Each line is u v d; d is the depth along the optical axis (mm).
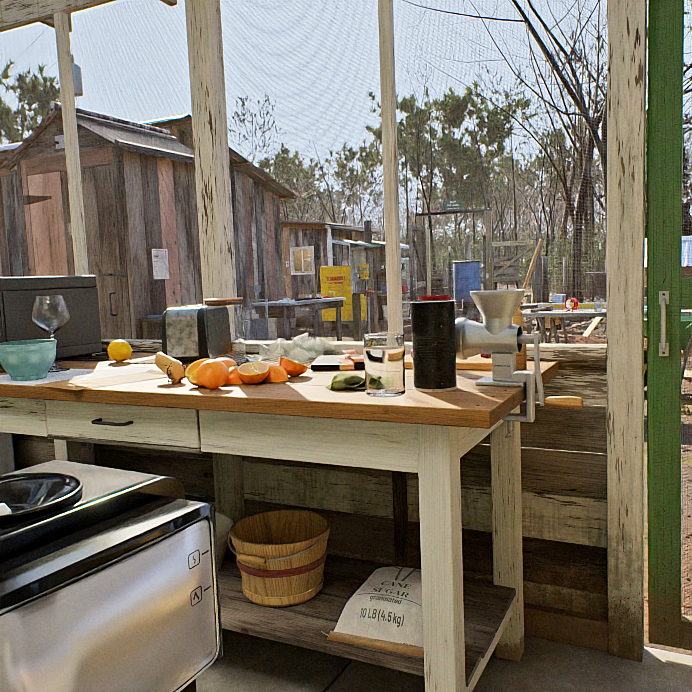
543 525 2114
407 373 1836
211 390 1681
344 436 1530
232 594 2006
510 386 1572
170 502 745
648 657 2000
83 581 594
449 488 1422
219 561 2160
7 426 2031
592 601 2074
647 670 1937
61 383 1892
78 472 810
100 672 612
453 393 1511
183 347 2189
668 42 1825
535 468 2106
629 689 1854
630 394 1909
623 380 1914
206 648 736
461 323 1611
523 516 2139
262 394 1594
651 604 1997
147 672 659
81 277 2511
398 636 1701
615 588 1985
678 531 1941
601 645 2037
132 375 1982
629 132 1841
